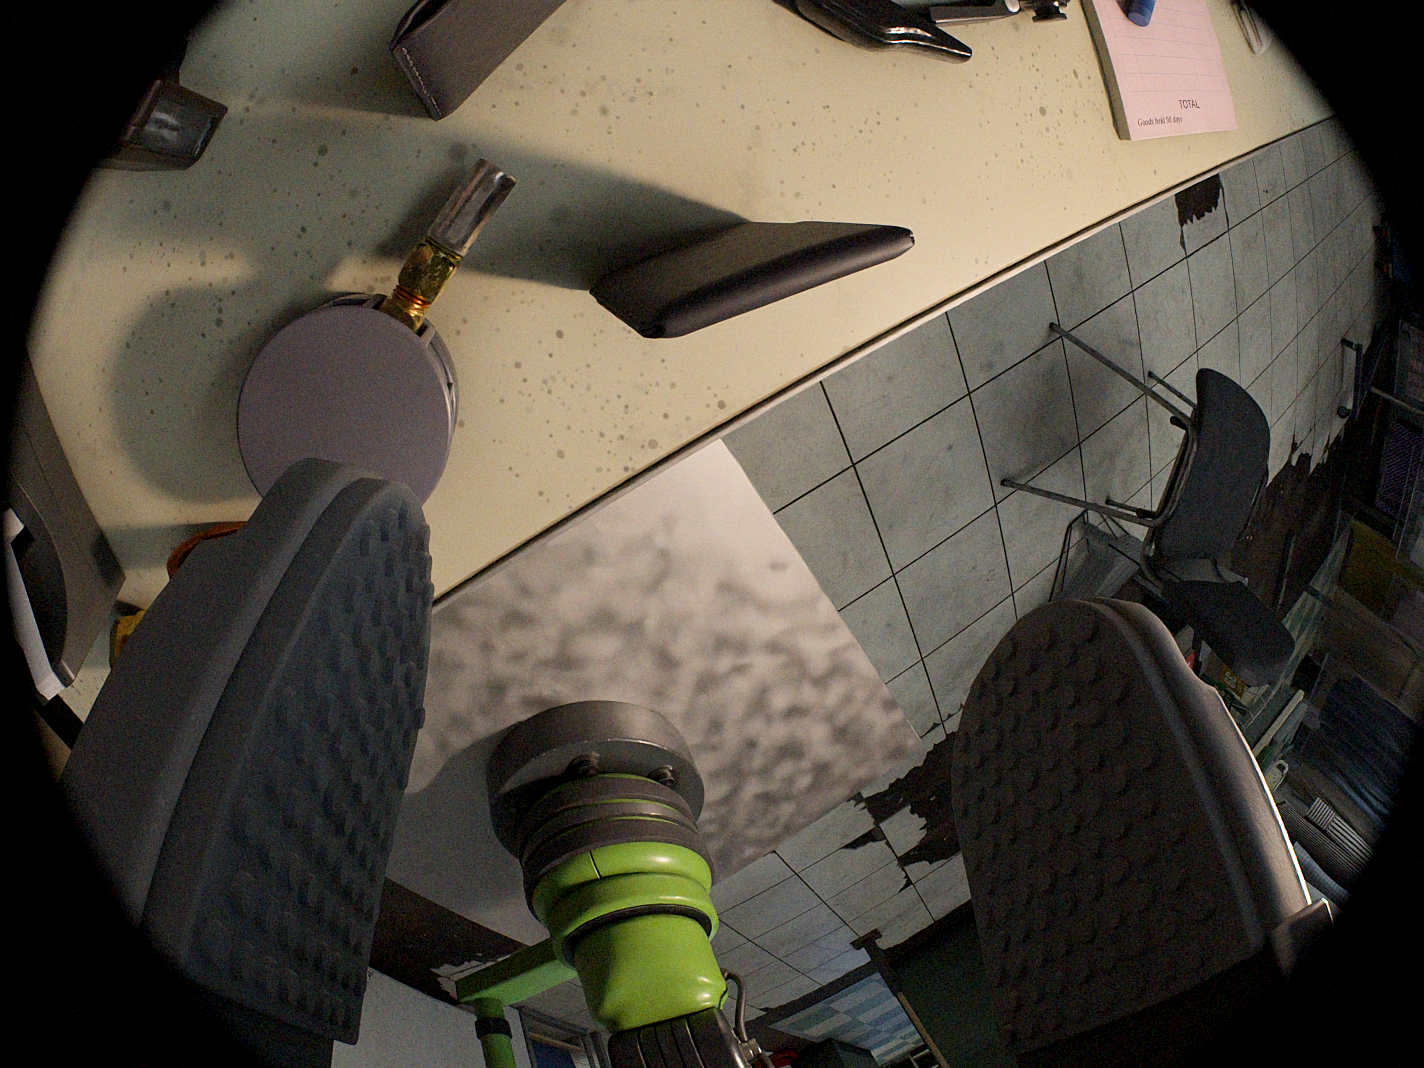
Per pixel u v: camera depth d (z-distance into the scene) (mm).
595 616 456
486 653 439
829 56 204
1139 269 1447
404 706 61
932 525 1532
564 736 447
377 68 155
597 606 453
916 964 2746
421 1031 1405
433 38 96
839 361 264
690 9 181
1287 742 1350
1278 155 1492
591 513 254
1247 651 968
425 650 67
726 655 510
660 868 385
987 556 1649
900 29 188
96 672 189
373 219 179
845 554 1475
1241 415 1151
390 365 170
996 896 64
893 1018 3525
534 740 450
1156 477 1819
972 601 1701
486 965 1755
